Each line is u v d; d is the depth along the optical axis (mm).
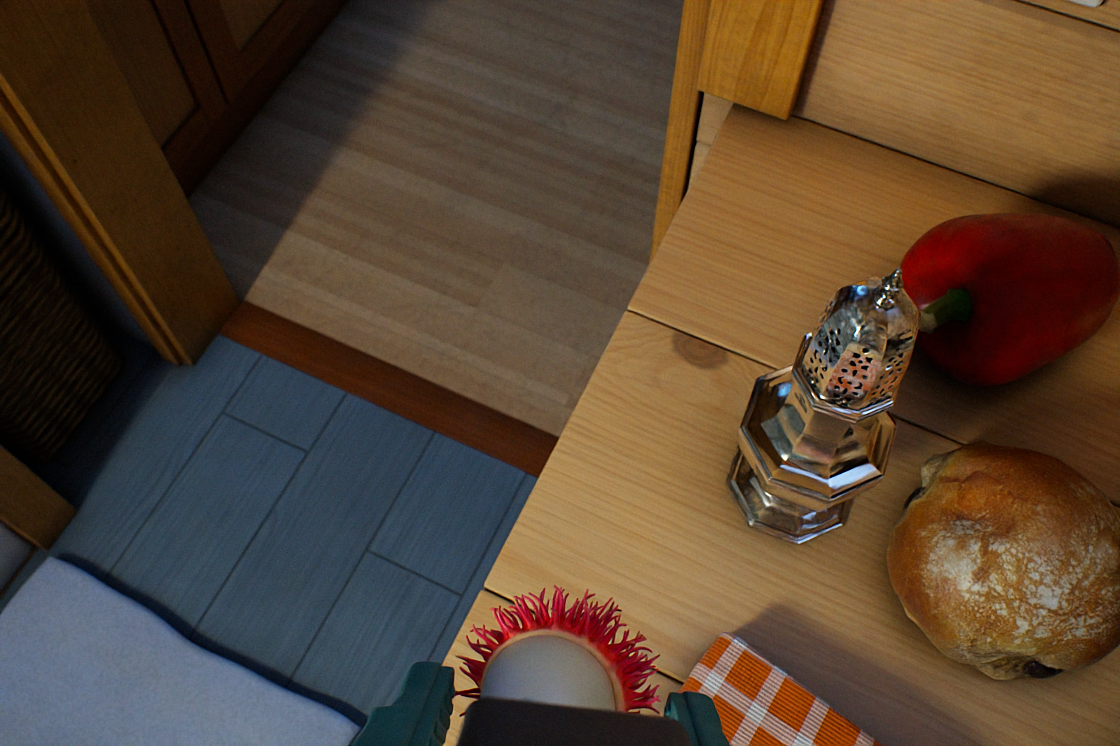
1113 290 468
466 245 1652
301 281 1619
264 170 1727
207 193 1704
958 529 418
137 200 1276
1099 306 466
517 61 1846
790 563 462
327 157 1740
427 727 211
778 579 458
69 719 1284
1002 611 403
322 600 1369
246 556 1399
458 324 1581
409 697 225
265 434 1487
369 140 1758
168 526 1420
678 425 495
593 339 1568
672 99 621
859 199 561
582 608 265
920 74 531
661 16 1901
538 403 1515
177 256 1398
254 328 1571
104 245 1278
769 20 528
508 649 241
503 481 1451
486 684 237
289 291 1610
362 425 1494
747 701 416
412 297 1605
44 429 1417
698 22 563
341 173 1724
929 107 545
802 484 412
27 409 1368
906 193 563
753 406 429
